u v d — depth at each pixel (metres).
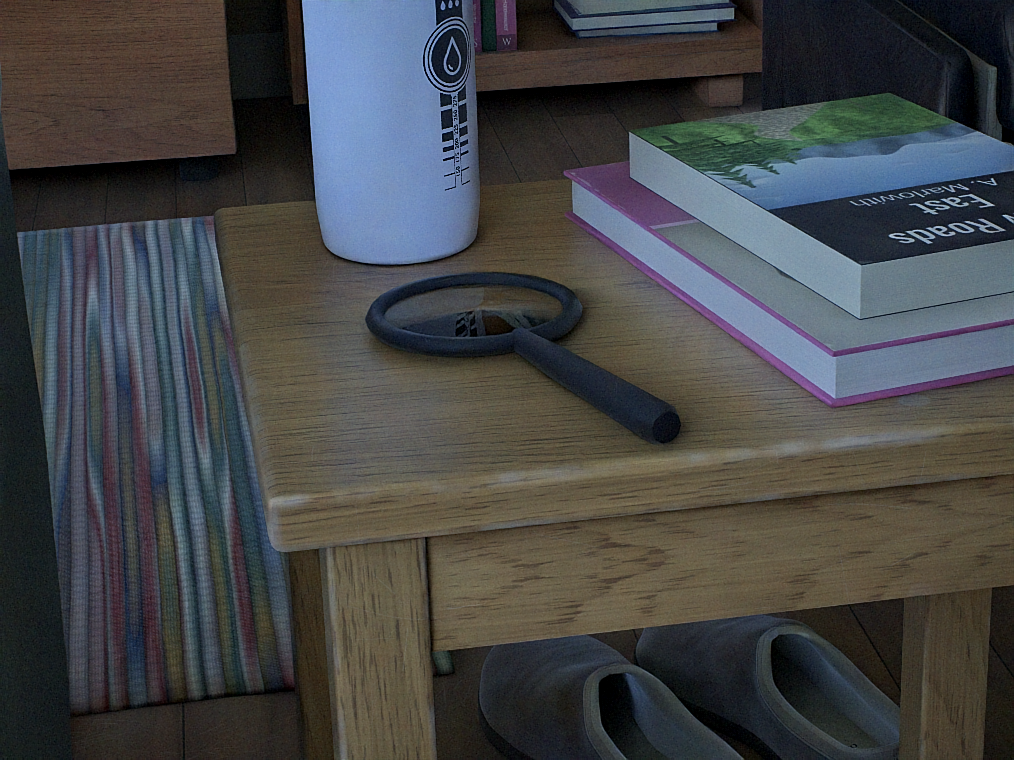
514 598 0.822
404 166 0.961
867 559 0.842
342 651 0.810
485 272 0.947
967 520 0.843
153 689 1.642
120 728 1.603
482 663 1.672
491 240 1.011
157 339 2.312
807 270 0.872
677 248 0.925
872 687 1.512
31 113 2.717
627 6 3.051
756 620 1.580
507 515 0.780
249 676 1.655
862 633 1.695
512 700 1.532
